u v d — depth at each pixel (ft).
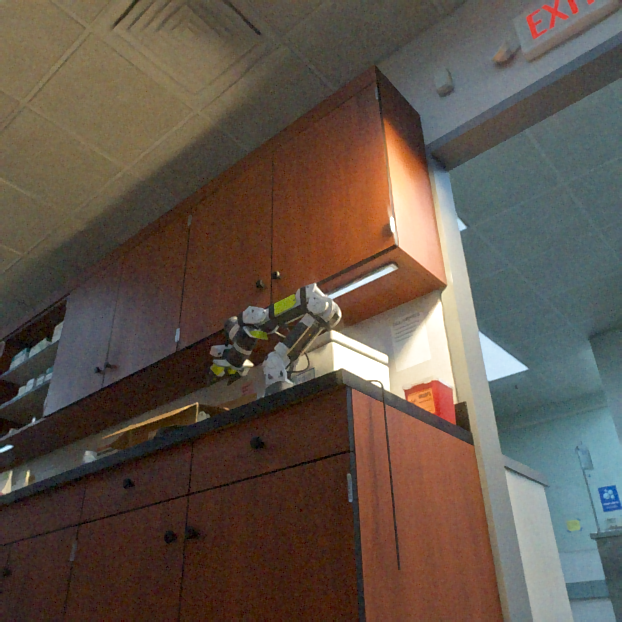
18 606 6.241
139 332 8.780
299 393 4.586
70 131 10.214
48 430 10.423
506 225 12.730
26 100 9.634
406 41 8.862
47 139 10.333
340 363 5.468
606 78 6.705
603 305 15.757
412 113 7.852
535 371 19.322
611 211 12.410
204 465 5.090
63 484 6.589
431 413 5.239
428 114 7.984
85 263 13.544
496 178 11.471
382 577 3.886
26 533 6.727
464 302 6.666
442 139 7.570
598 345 16.983
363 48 8.931
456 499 5.041
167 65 9.142
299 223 7.159
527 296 15.280
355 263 6.239
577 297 15.372
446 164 7.817
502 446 22.504
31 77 9.241
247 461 4.752
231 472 4.829
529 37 7.062
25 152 10.584
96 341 9.622
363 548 3.840
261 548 4.307
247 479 4.713
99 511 5.901
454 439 5.414
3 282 14.135
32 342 12.758
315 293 5.412
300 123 7.995
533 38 7.013
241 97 9.656
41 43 8.741
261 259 7.403
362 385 4.522
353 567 3.739
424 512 4.571
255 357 8.094
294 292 6.725
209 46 8.886
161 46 8.821
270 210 7.686
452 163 7.804
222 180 8.843
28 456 11.689
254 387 8.240
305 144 7.726
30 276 13.941
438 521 4.685
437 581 4.372
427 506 4.637
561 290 15.057
